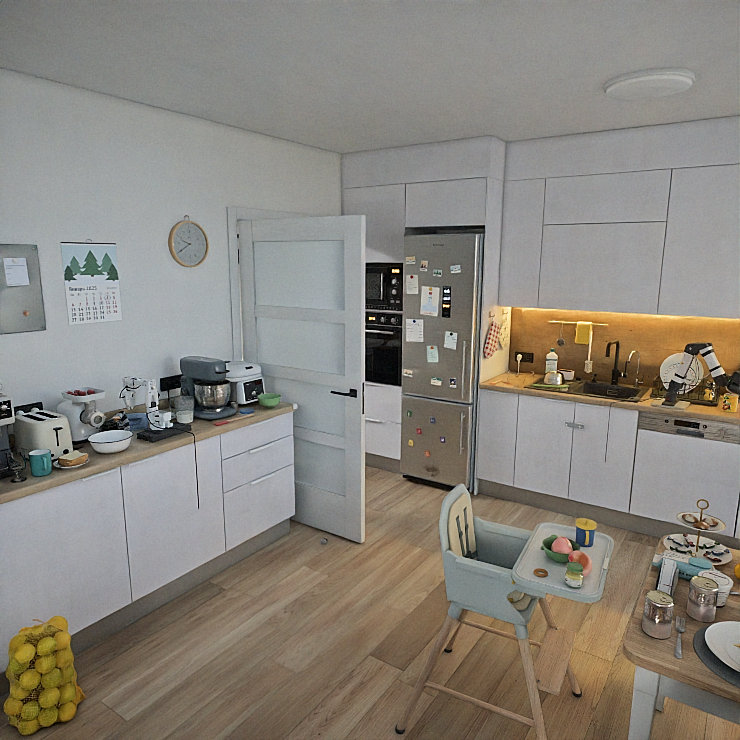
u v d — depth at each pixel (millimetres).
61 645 2203
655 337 4060
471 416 4261
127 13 1994
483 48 2309
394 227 4460
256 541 3565
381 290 4569
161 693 2406
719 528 2009
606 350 3968
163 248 3370
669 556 1961
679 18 2015
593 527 2116
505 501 4332
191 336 3611
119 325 3193
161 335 3427
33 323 2800
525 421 4110
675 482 3611
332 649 2682
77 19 2046
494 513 4125
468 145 4019
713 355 3411
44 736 2187
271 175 4024
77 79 2735
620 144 3726
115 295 3149
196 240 3534
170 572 2967
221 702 2358
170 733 2203
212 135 3567
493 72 2605
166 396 3507
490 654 2652
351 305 3394
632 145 3688
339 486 3705
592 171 3847
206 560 3164
